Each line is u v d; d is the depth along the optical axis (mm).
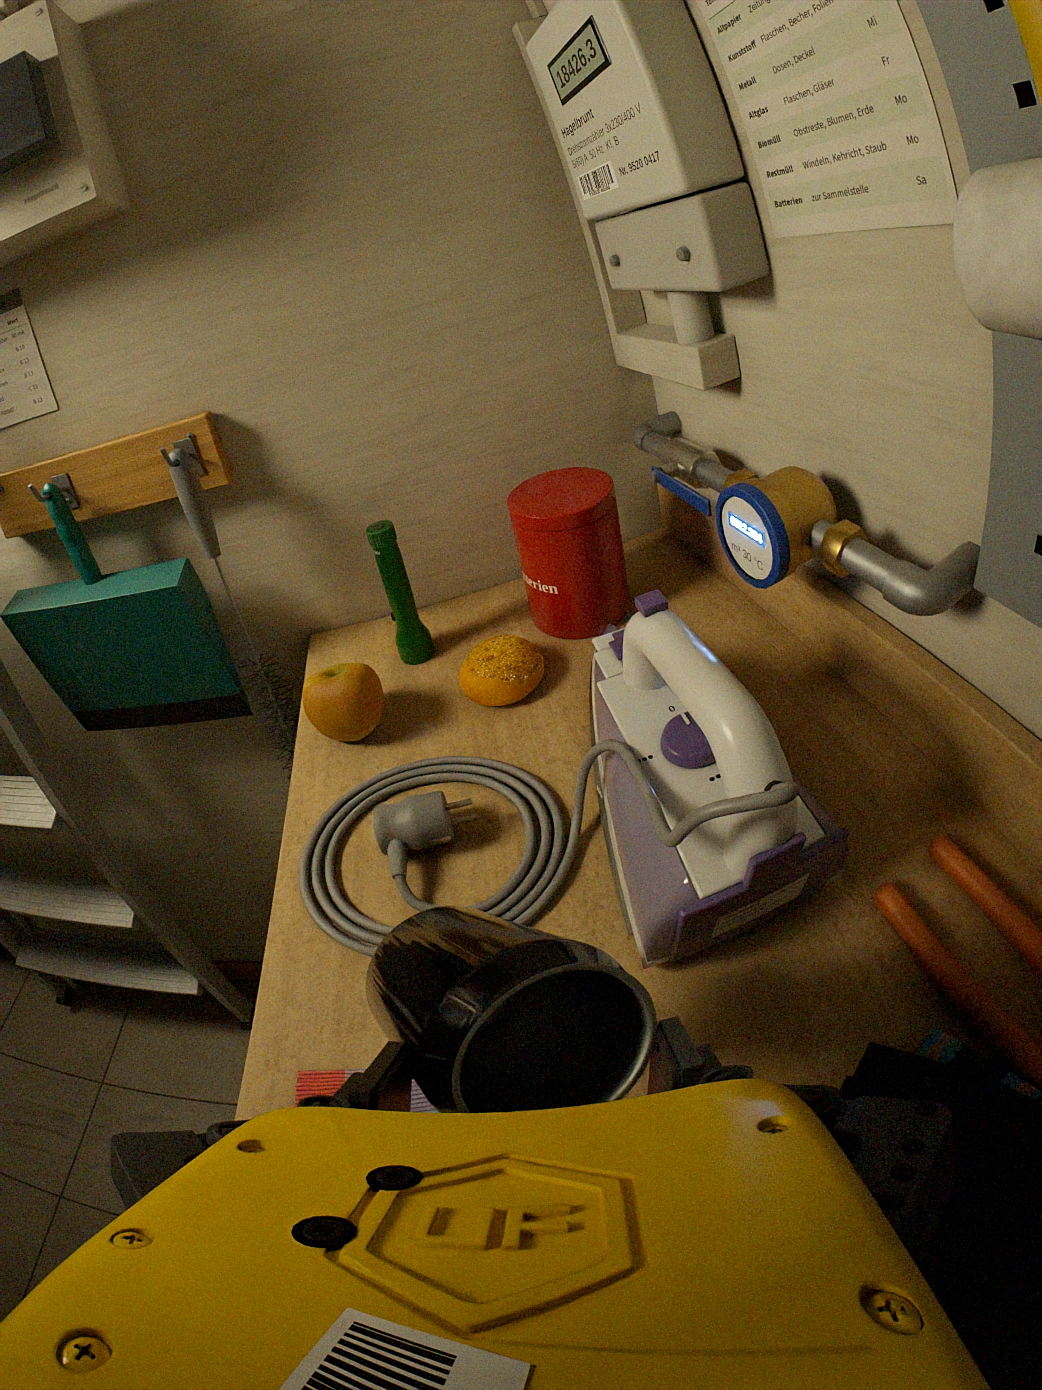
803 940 104
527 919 201
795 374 297
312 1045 157
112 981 572
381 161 525
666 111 291
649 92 295
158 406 580
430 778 335
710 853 150
